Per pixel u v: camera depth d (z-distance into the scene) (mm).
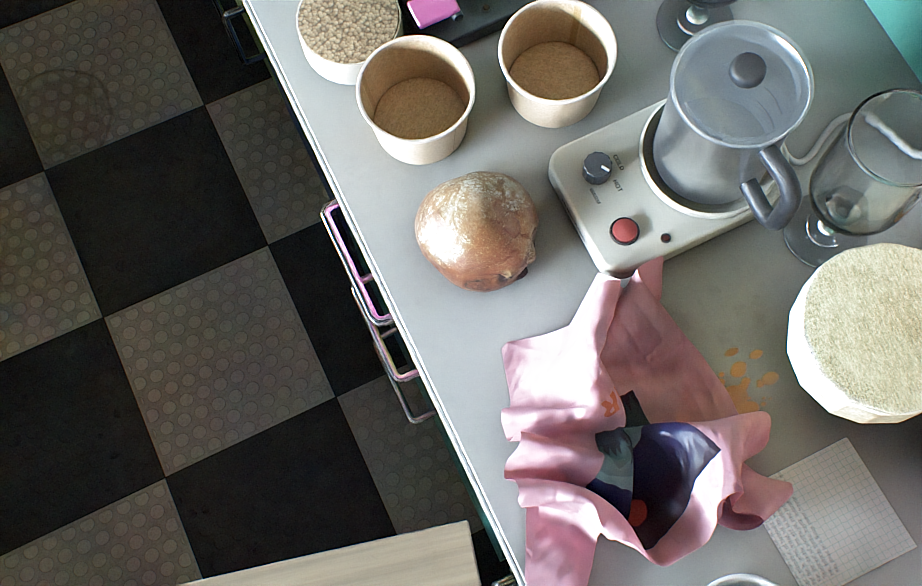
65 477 1781
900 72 953
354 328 1849
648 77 957
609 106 950
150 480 1776
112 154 1958
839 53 960
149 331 1854
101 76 2006
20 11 2050
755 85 770
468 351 884
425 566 857
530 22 929
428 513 1750
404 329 895
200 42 2025
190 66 2010
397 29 937
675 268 902
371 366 1827
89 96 1994
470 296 898
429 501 1756
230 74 2003
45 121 1980
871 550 830
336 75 947
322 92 959
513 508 844
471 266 861
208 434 1797
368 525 1747
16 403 1821
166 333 1853
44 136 1971
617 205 893
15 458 1793
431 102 946
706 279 899
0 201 1933
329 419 1801
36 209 1927
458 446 864
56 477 1781
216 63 2011
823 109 944
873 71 954
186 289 1876
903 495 843
